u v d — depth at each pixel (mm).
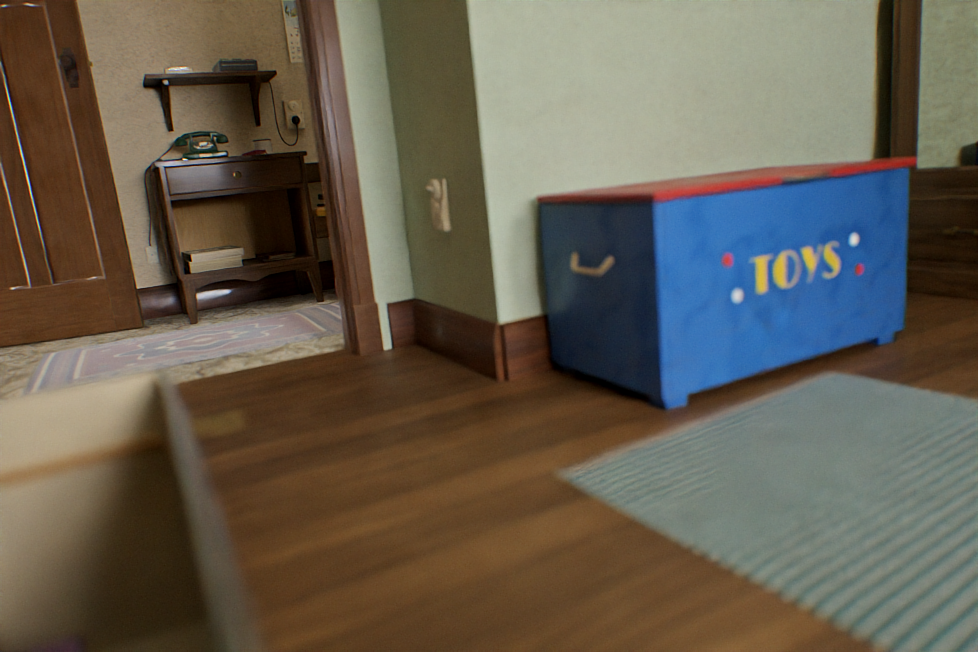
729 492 1091
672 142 1951
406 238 2245
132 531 839
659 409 1491
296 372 2096
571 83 1774
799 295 1591
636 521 1044
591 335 1638
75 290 3002
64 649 772
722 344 1501
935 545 899
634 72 1858
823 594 828
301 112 3538
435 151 1932
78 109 2883
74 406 791
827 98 2210
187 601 881
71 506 804
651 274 1408
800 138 2181
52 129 2882
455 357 2027
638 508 1076
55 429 785
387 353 2214
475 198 1770
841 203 1611
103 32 3116
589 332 1643
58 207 2940
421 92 1942
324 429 1577
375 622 867
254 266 3168
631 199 1407
